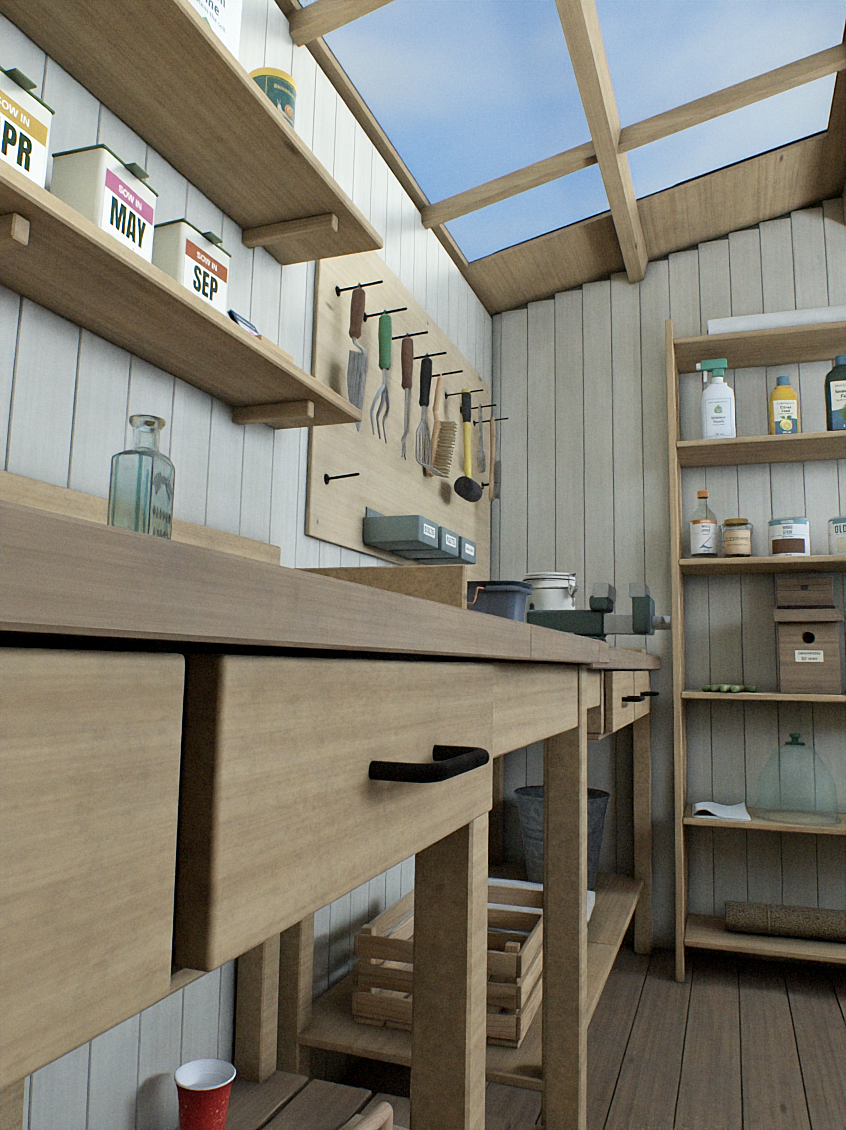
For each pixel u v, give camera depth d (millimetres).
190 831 306
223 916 305
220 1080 1097
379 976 1423
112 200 911
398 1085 1624
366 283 1676
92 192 892
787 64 1938
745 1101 1573
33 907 221
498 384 2865
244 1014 1284
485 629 603
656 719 2548
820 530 2453
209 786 306
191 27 932
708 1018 1960
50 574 215
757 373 2571
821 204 2577
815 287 2542
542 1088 1230
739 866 2415
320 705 383
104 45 960
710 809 2273
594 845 2316
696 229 2605
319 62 1682
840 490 2447
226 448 1324
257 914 327
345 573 1370
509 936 1762
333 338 1675
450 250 2461
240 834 317
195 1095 1034
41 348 964
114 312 979
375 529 1775
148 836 267
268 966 1294
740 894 2404
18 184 721
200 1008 1216
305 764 367
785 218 2610
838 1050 1788
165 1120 1130
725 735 2474
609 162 2088
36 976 221
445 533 1904
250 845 323
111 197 909
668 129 2035
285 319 1515
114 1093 1038
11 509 204
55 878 229
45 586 214
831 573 2428
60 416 990
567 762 1162
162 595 258
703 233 2637
